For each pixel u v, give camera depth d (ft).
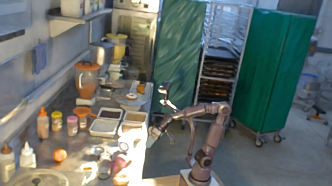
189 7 11.369
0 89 4.544
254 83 12.413
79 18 6.088
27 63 5.376
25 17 5.084
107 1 12.099
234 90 12.721
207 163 4.957
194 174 5.084
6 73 4.668
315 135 14.662
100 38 11.585
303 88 17.366
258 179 10.423
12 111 3.345
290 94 12.400
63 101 7.597
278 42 11.232
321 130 15.364
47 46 6.233
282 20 11.028
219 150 11.990
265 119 12.172
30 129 5.724
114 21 11.701
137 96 7.902
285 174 10.958
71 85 8.160
